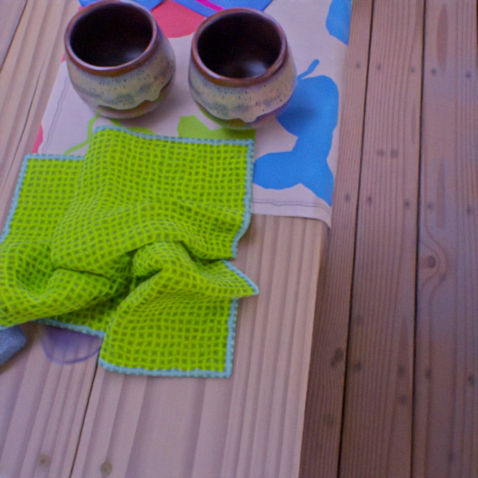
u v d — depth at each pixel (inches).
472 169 60.37
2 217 19.60
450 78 64.99
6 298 16.37
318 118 20.54
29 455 16.58
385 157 61.28
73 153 20.46
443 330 53.86
